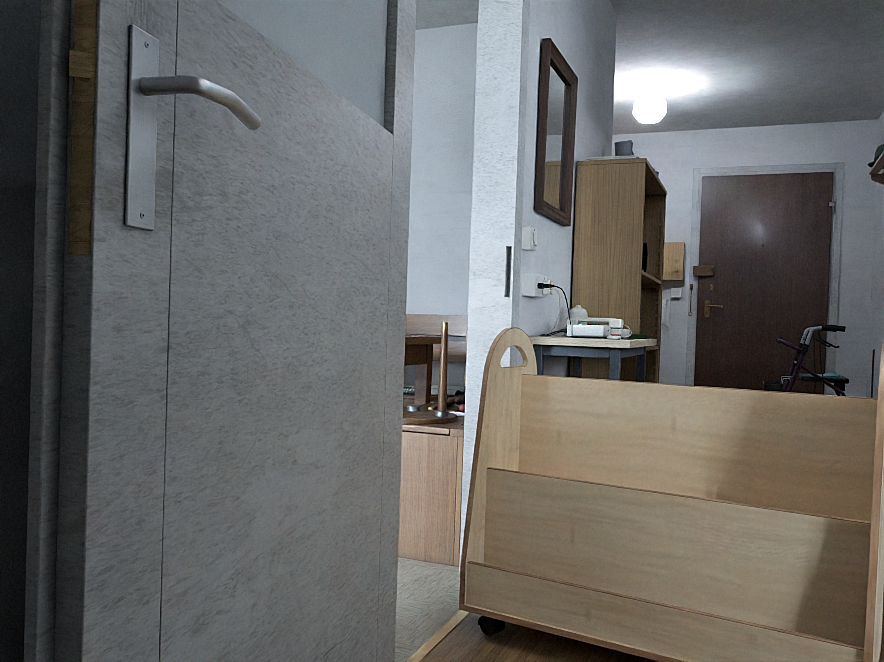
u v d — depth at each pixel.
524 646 1.981
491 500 2.104
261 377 0.963
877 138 5.745
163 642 0.784
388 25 1.415
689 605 1.824
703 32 4.191
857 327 5.797
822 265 5.859
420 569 2.571
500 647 1.970
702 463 1.997
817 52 4.430
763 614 1.738
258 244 0.943
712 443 1.984
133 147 0.704
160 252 0.755
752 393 1.934
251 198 0.922
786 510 1.720
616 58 4.639
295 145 1.030
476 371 2.478
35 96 0.828
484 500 2.109
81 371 0.668
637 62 4.696
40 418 0.656
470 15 4.068
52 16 0.651
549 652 1.950
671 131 6.291
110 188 0.682
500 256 2.447
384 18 1.403
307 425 1.099
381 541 1.433
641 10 3.931
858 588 1.639
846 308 5.824
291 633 1.074
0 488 0.807
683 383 6.263
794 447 1.882
